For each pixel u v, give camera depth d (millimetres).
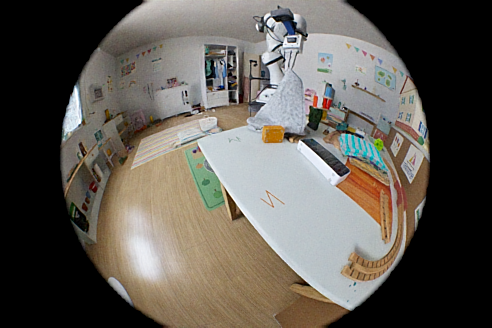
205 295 250
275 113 355
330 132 438
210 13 848
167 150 1325
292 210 157
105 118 948
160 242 460
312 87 2329
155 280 223
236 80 3241
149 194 753
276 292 278
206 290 280
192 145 1425
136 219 530
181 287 255
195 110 2895
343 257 74
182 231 565
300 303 152
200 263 417
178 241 503
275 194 183
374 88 853
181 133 1518
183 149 1347
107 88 774
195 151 1262
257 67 3461
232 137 350
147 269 262
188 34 1580
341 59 1224
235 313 165
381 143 289
